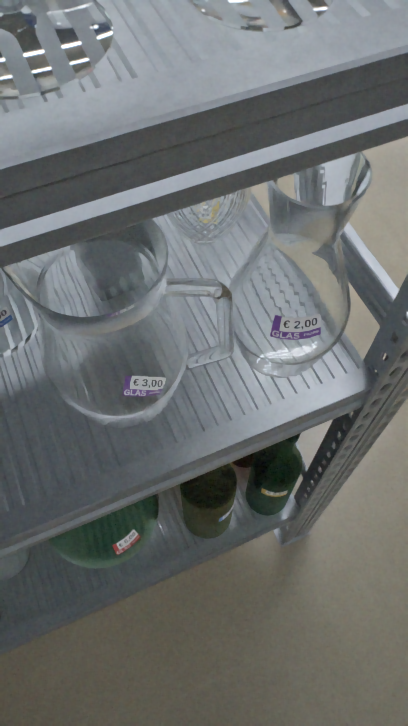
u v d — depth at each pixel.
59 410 0.539
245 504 0.993
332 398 0.545
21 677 1.069
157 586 1.147
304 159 0.240
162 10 0.228
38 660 1.082
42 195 0.205
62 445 0.523
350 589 1.143
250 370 0.562
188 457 0.516
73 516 0.500
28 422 0.533
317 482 0.810
